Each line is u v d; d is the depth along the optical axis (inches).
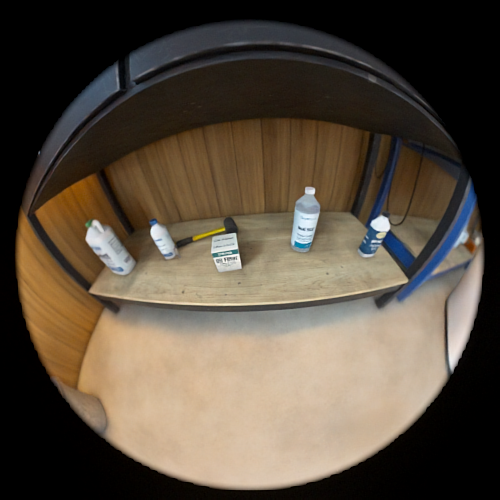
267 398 13.87
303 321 21.85
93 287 18.28
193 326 22.72
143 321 23.23
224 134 20.52
